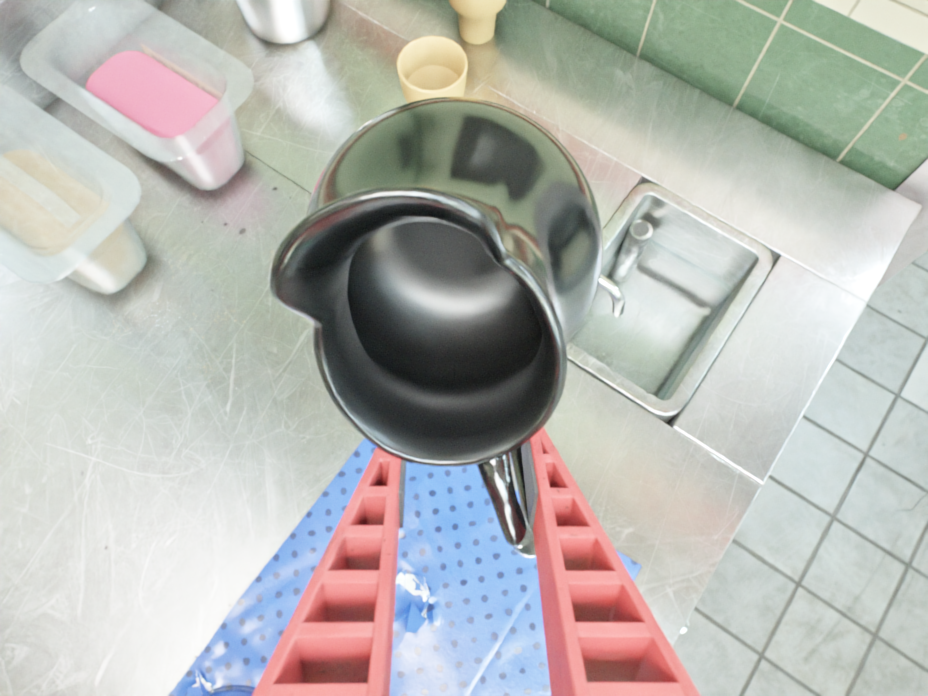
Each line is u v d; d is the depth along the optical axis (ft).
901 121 1.925
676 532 1.733
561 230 0.608
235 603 1.667
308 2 2.152
